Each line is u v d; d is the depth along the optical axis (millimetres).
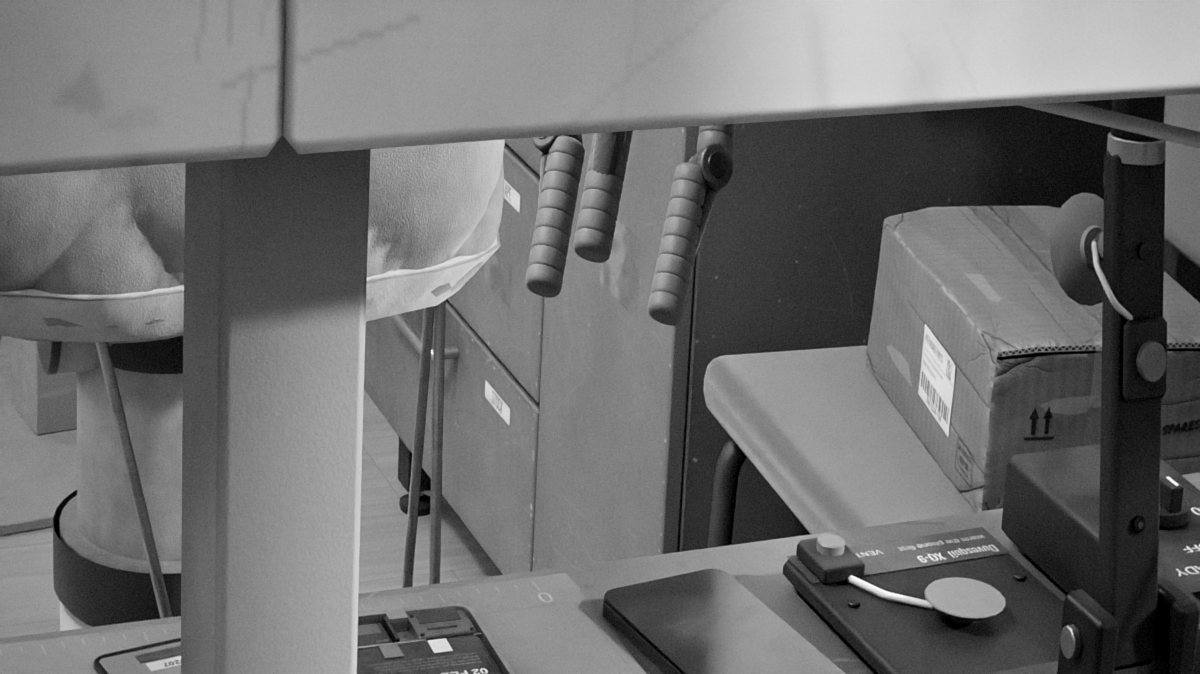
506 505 3059
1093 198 1281
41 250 1428
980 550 1465
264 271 730
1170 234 2543
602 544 2818
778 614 1421
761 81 711
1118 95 758
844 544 1433
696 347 2644
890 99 727
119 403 1483
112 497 1615
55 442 3632
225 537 745
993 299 2364
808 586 1421
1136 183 1234
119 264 1441
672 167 2614
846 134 2650
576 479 2871
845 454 2409
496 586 1420
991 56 736
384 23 668
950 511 2324
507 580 1426
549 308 2913
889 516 2308
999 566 1451
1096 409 2308
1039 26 739
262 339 735
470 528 3167
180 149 656
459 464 3189
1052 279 2417
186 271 759
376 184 1472
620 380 2753
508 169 2998
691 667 1347
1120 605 1256
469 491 3164
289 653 760
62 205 1422
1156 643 1270
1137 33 752
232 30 653
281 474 746
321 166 729
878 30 720
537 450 2973
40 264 1433
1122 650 1260
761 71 710
